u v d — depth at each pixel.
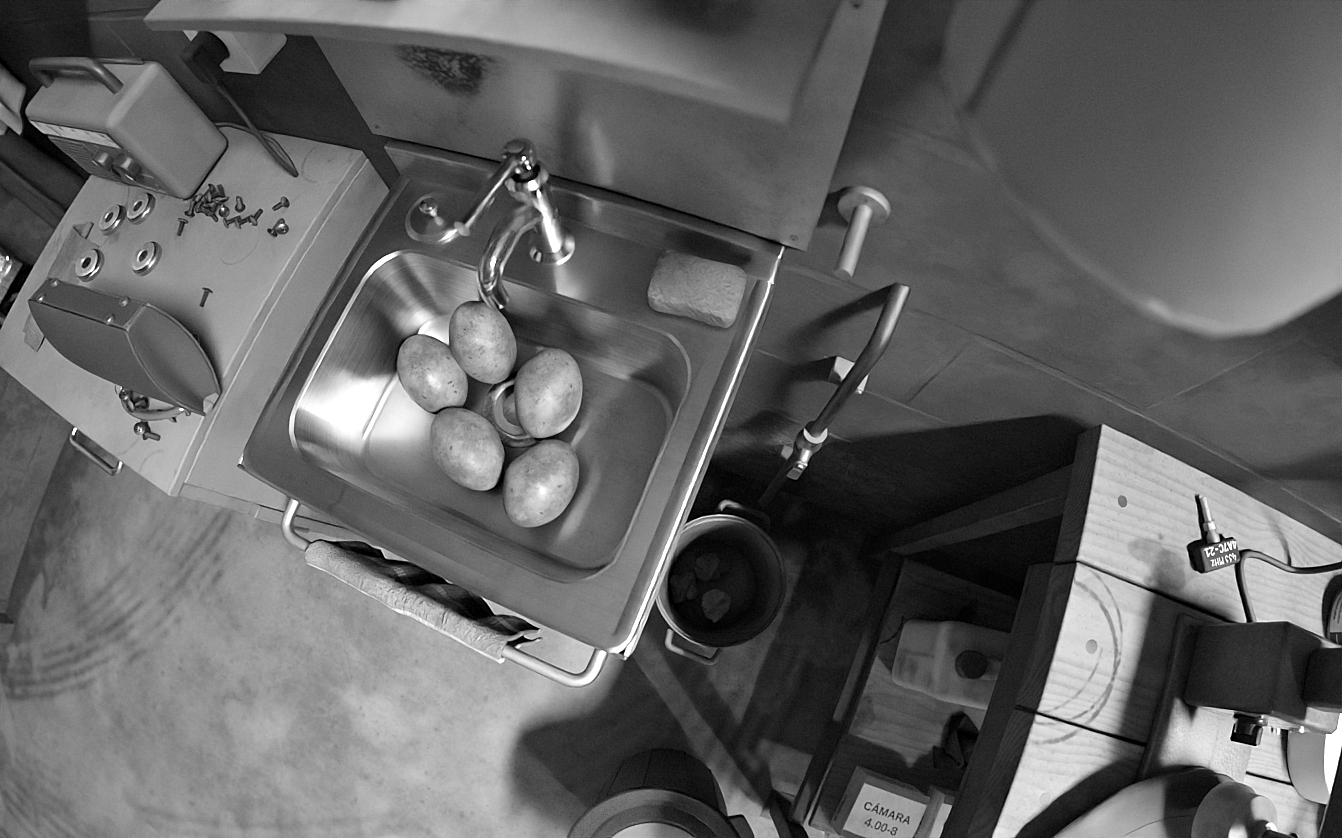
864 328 0.598
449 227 0.580
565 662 1.309
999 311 0.475
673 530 0.502
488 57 0.406
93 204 0.612
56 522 1.405
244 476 0.607
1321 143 0.069
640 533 0.503
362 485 0.540
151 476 0.505
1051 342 0.479
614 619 0.485
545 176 0.468
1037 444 0.664
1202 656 0.433
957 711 1.085
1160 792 0.399
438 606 0.562
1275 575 0.475
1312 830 0.395
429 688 1.294
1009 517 0.722
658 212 0.530
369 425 0.659
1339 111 0.062
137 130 0.475
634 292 0.561
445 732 1.267
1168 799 0.397
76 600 1.340
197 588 1.354
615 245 0.575
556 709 1.281
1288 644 0.342
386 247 0.584
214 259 0.571
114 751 1.226
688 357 0.543
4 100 0.606
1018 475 0.773
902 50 0.291
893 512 1.198
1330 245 0.086
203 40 0.386
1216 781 0.395
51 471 1.444
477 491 0.639
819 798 1.057
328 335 0.559
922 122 0.333
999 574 1.337
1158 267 0.121
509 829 1.207
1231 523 0.492
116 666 1.292
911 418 0.751
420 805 1.220
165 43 0.487
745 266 0.551
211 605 1.342
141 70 0.455
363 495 0.515
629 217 0.545
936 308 0.513
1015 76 0.121
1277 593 0.469
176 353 0.447
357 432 0.643
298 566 1.370
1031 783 0.439
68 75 0.472
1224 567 0.480
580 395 0.625
